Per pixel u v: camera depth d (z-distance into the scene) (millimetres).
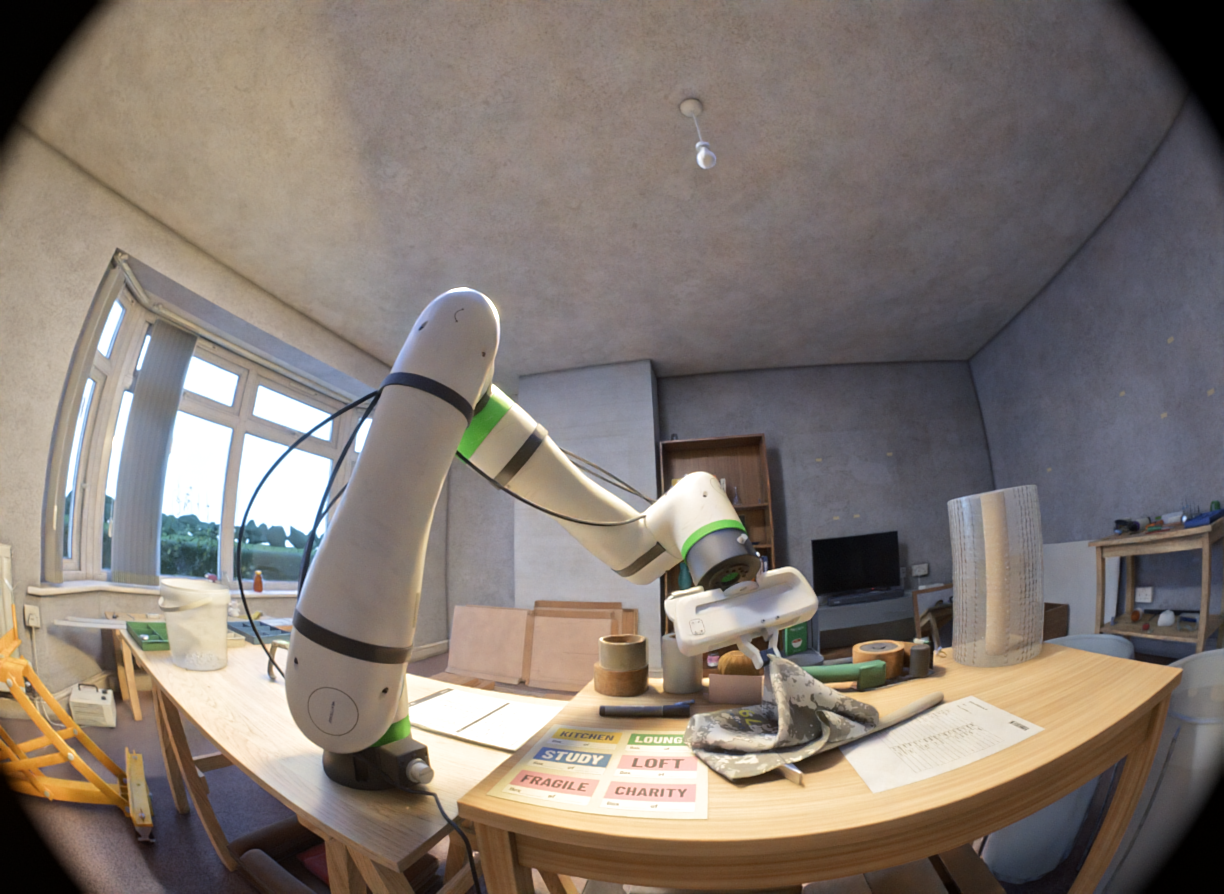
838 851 222
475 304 421
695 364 3329
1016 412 2277
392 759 380
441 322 402
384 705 302
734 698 566
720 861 247
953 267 1783
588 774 370
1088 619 1282
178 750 459
